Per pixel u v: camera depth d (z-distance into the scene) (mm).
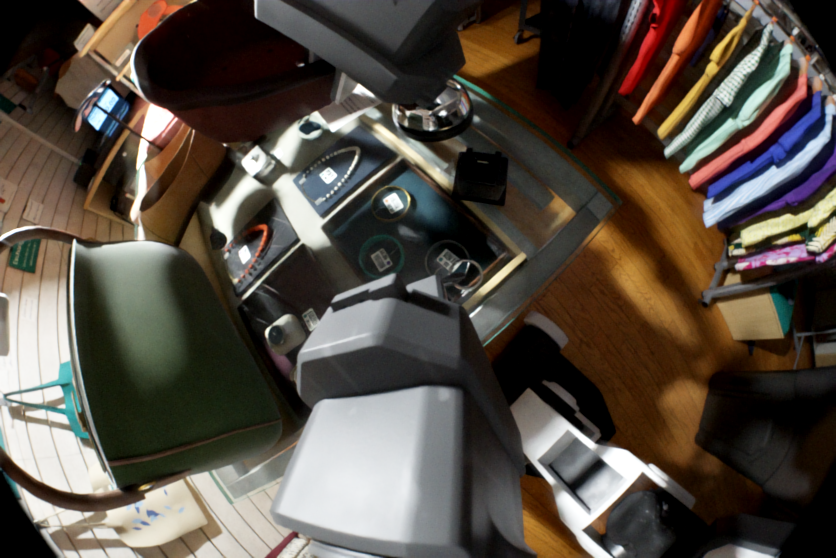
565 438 368
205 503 464
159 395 101
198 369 138
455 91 196
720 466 546
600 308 994
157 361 115
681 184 1022
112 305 107
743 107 202
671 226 994
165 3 247
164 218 226
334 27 71
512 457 76
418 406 51
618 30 647
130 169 878
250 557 394
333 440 51
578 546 682
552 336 829
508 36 1463
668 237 987
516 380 824
